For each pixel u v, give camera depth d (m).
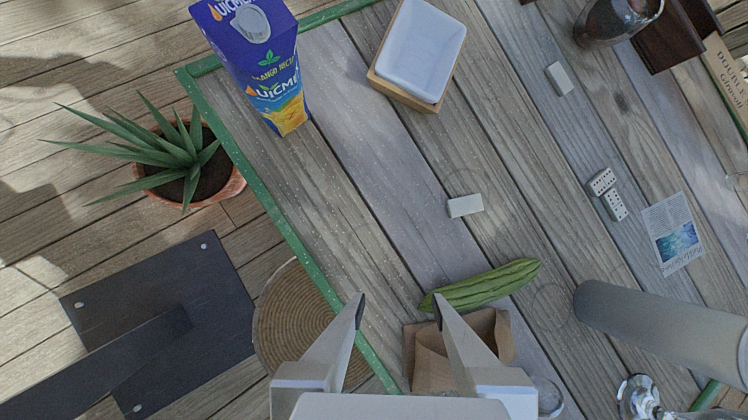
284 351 0.515
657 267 0.391
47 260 0.796
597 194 0.363
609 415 0.350
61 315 0.793
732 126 0.460
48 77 0.833
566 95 0.377
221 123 0.261
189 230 0.890
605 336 0.359
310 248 0.278
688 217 0.414
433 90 0.284
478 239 0.326
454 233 0.318
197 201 0.716
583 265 0.360
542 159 0.358
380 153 0.304
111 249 0.835
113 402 0.805
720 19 1.036
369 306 0.288
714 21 0.373
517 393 0.080
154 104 0.896
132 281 0.831
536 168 0.354
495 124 0.345
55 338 0.785
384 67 0.272
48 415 0.438
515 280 0.292
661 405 0.372
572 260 0.356
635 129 0.403
